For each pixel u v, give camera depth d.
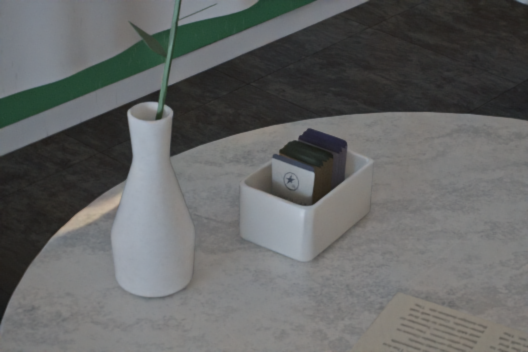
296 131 1.201
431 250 1.049
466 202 1.111
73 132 2.710
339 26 3.187
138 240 0.955
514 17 3.268
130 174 0.952
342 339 0.950
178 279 0.977
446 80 2.971
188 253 0.974
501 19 3.255
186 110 2.807
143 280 0.969
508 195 1.123
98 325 0.953
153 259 0.959
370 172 1.066
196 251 1.036
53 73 1.105
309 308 0.979
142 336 0.944
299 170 1.024
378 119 1.226
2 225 2.417
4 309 2.210
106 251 1.031
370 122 1.221
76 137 2.693
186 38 1.229
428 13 3.270
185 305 0.977
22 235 2.393
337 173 1.057
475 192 1.125
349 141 1.190
